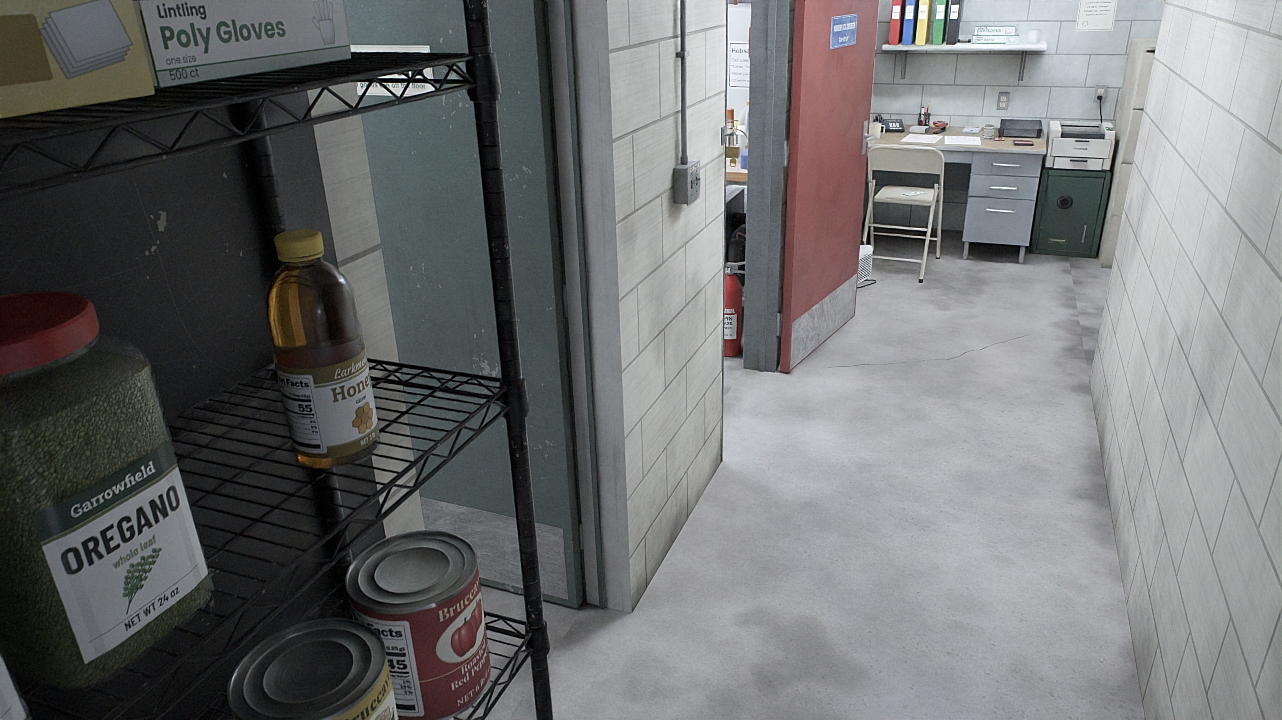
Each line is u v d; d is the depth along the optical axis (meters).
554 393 2.396
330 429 0.867
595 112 2.087
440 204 2.296
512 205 2.214
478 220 2.271
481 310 2.381
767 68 3.682
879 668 2.443
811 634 2.575
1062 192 5.624
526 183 2.174
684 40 2.414
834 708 2.316
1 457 0.542
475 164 2.208
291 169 1.146
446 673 1.052
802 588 2.766
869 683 2.393
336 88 1.204
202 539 1.085
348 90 1.227
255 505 1.161
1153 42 5.199
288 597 0.751
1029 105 5.898
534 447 2.499
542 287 2.276
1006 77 5.882
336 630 0.973
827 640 2.550
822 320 4.454
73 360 0.632
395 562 1.084
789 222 3.923
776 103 3.735
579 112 2.101
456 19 2.073
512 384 1.064
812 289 4.253
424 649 1.025
